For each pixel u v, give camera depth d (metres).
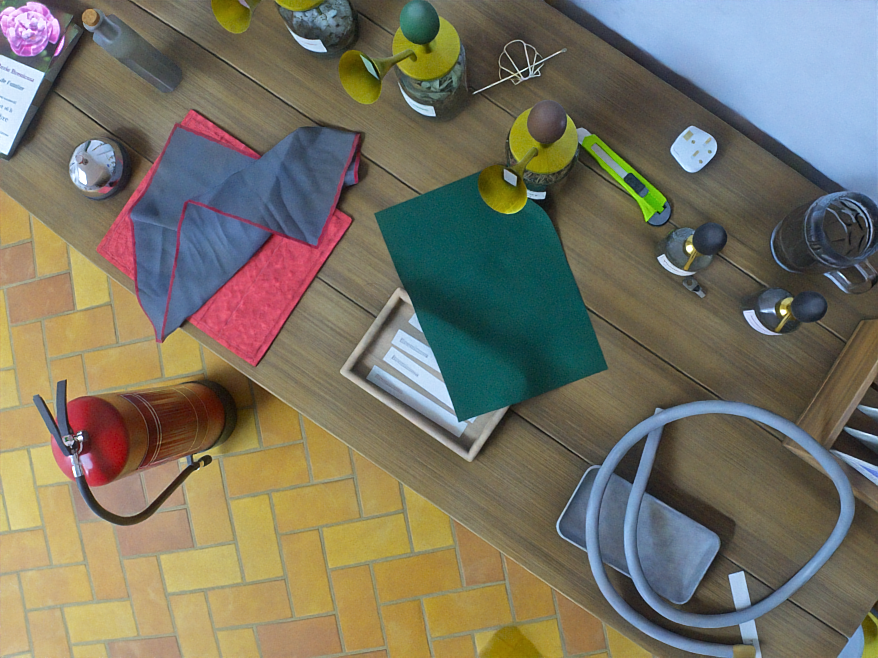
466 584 1.690
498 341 0.840
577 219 0.862
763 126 0.880
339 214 0.859
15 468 1.697
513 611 1.690
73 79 0.868
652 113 0.866
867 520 0.851
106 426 1.181
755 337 0.858
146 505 1.696
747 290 0.860
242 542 1.693
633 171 0.858
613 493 0.848
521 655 1.683
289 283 0.856
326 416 0.855
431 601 1.689
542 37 0.869
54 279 1.712
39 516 1.694
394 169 0.864
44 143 0.865
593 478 0.849
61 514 1.694
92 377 1.705
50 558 1.692
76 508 1.695
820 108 0.761
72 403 1.191
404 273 0.854
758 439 0.854
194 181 0.859
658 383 0.856
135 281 0.855
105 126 0.866
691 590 0.827
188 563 1.691
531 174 0.790
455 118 0.866
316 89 0.867
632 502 0.810
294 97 0.867
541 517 0.851
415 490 0.852
